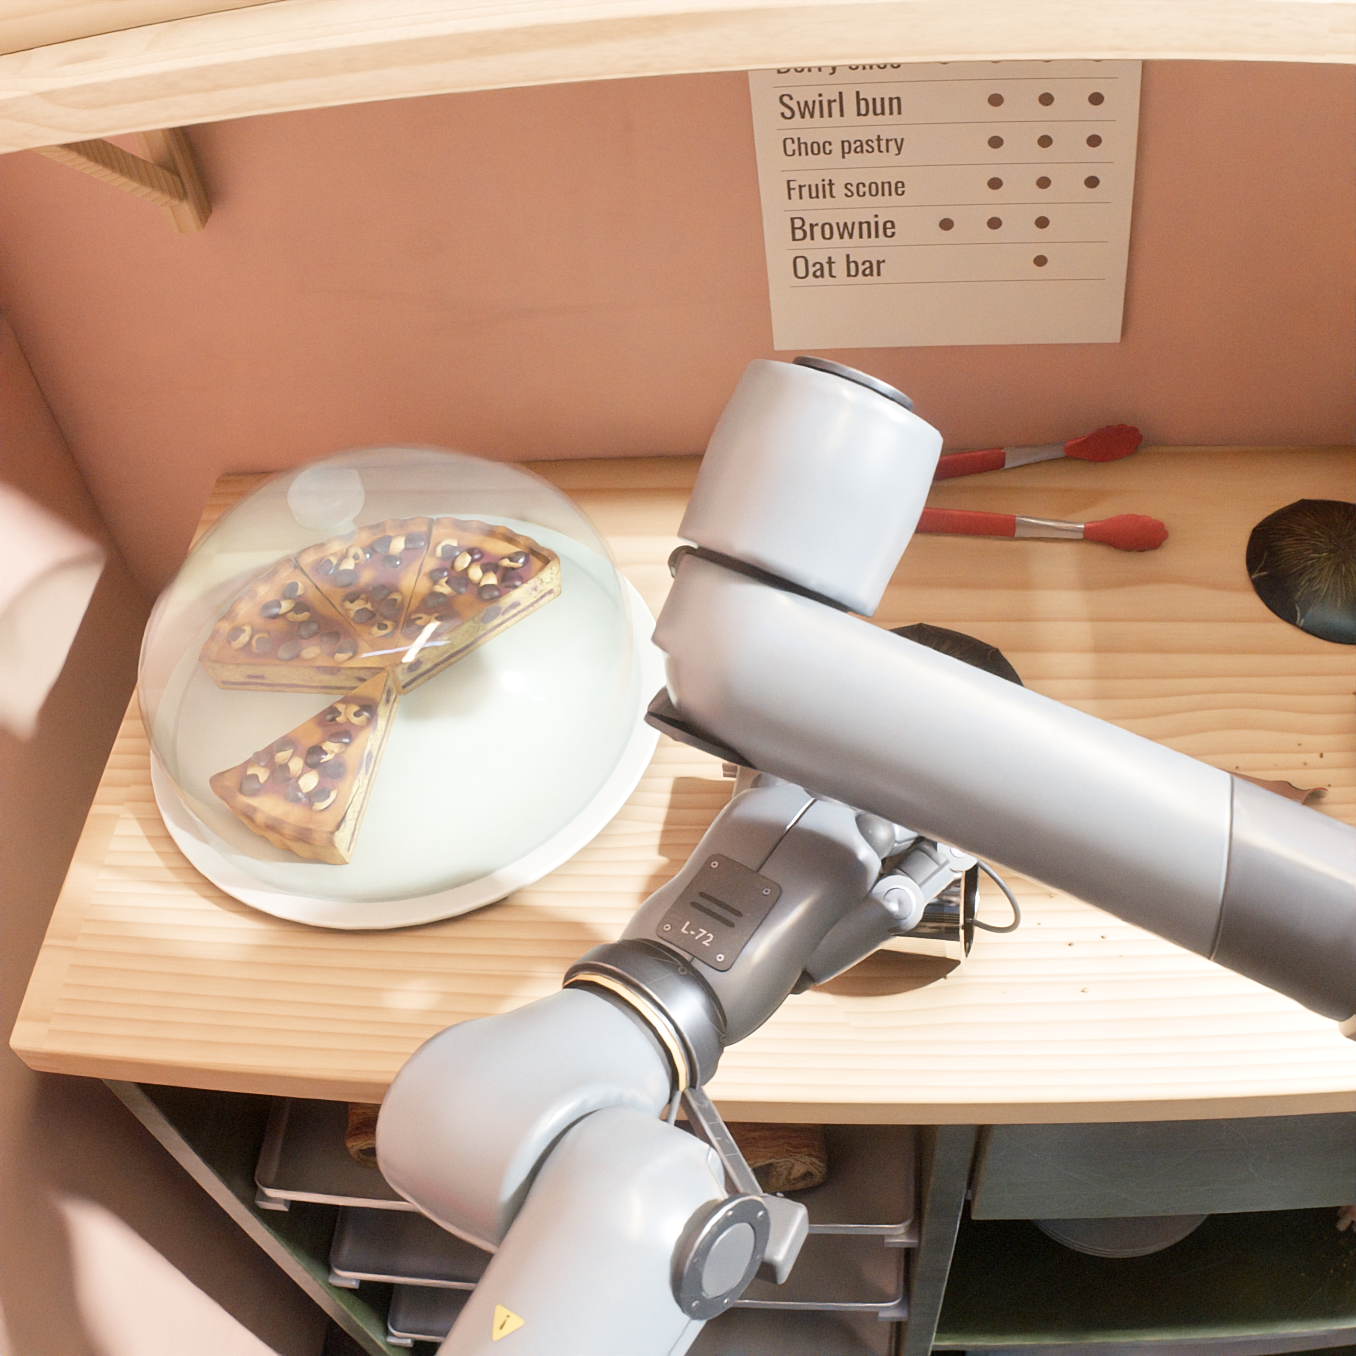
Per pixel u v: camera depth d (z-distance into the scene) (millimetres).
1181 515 877
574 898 770
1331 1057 633
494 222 870
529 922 765
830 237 841
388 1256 1129
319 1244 1109
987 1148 716
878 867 562
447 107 815
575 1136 459
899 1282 1045
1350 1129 669
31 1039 760
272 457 1038
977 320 869
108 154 756
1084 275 833
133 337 969
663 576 914
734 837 572
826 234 840
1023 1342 1052
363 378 974
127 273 929
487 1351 420
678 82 786
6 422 971
